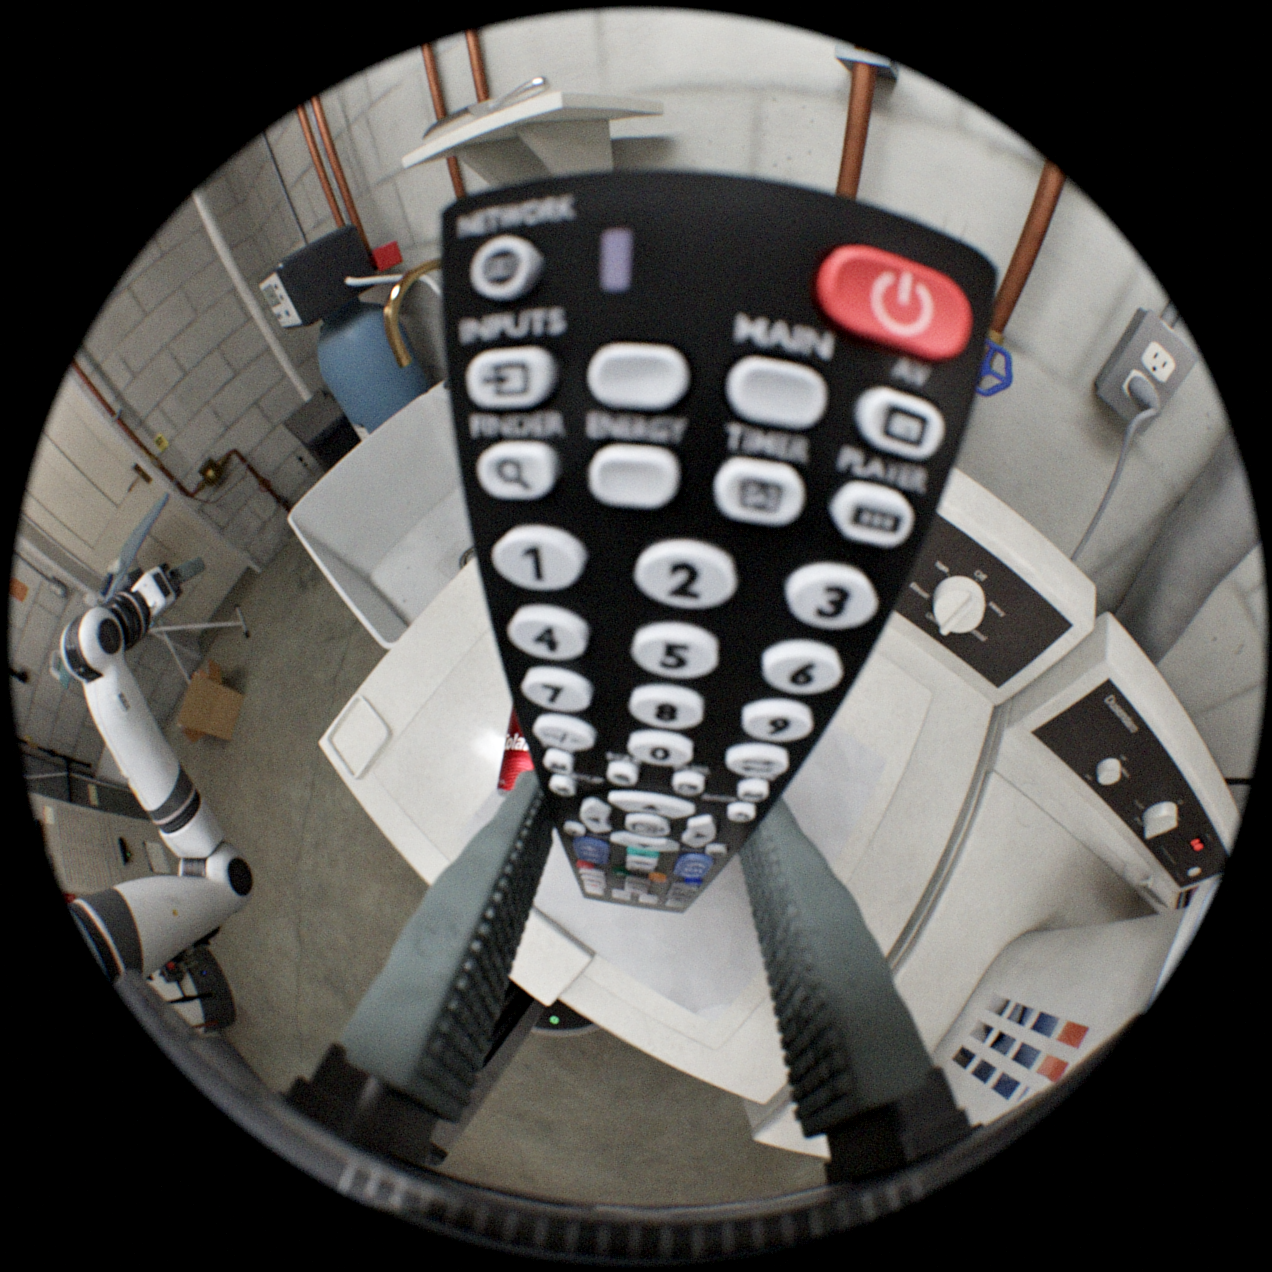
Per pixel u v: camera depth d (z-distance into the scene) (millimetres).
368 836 1148
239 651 1503
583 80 150
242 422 1175
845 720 365
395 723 399
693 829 72
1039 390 227
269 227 542
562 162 219
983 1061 159
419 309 728
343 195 324
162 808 187
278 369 1184
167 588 239
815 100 110
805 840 64
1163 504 162
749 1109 233
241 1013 677
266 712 1355
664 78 134
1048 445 260
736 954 280
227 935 867
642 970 278
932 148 98
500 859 58
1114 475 165
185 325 590
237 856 268
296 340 1165
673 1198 453
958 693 382
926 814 331
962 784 338
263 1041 633
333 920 994
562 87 163
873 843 329
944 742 360
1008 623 306
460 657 433
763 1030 252
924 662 401
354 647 1471
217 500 1196
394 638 593
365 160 296
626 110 152
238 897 238
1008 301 167
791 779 58
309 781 1228
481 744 372
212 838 239
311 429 861
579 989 283
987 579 300
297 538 1799
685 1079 769
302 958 898
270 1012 731
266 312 920
